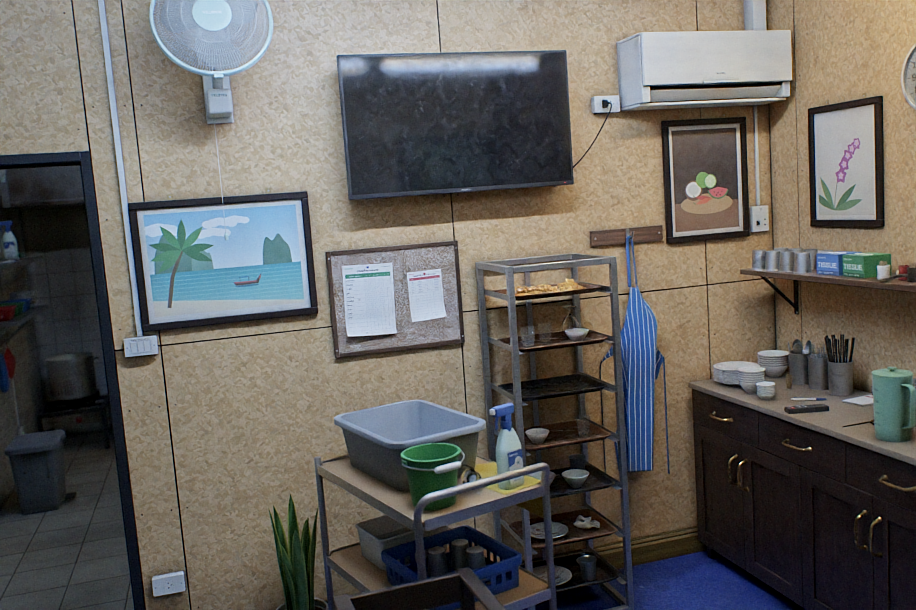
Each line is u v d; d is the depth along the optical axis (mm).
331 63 3434
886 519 2896
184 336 3364
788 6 3845
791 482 3363
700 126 3936
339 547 3626
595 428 3669
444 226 3633
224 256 3371
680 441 4068
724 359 4099
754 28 3904
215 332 3397
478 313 3713
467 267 3679
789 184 3962
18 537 5010
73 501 5596
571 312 3842
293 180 3432
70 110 3172
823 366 3664
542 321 3804
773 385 3562
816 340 3894
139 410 3339
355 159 3372
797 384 3807
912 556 2812
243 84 3343
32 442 5376
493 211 3691
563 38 3712
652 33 3582
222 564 3488
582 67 3750
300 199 3437
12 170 6205
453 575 2470
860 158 3511
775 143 4027
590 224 3830
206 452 3429
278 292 3445
